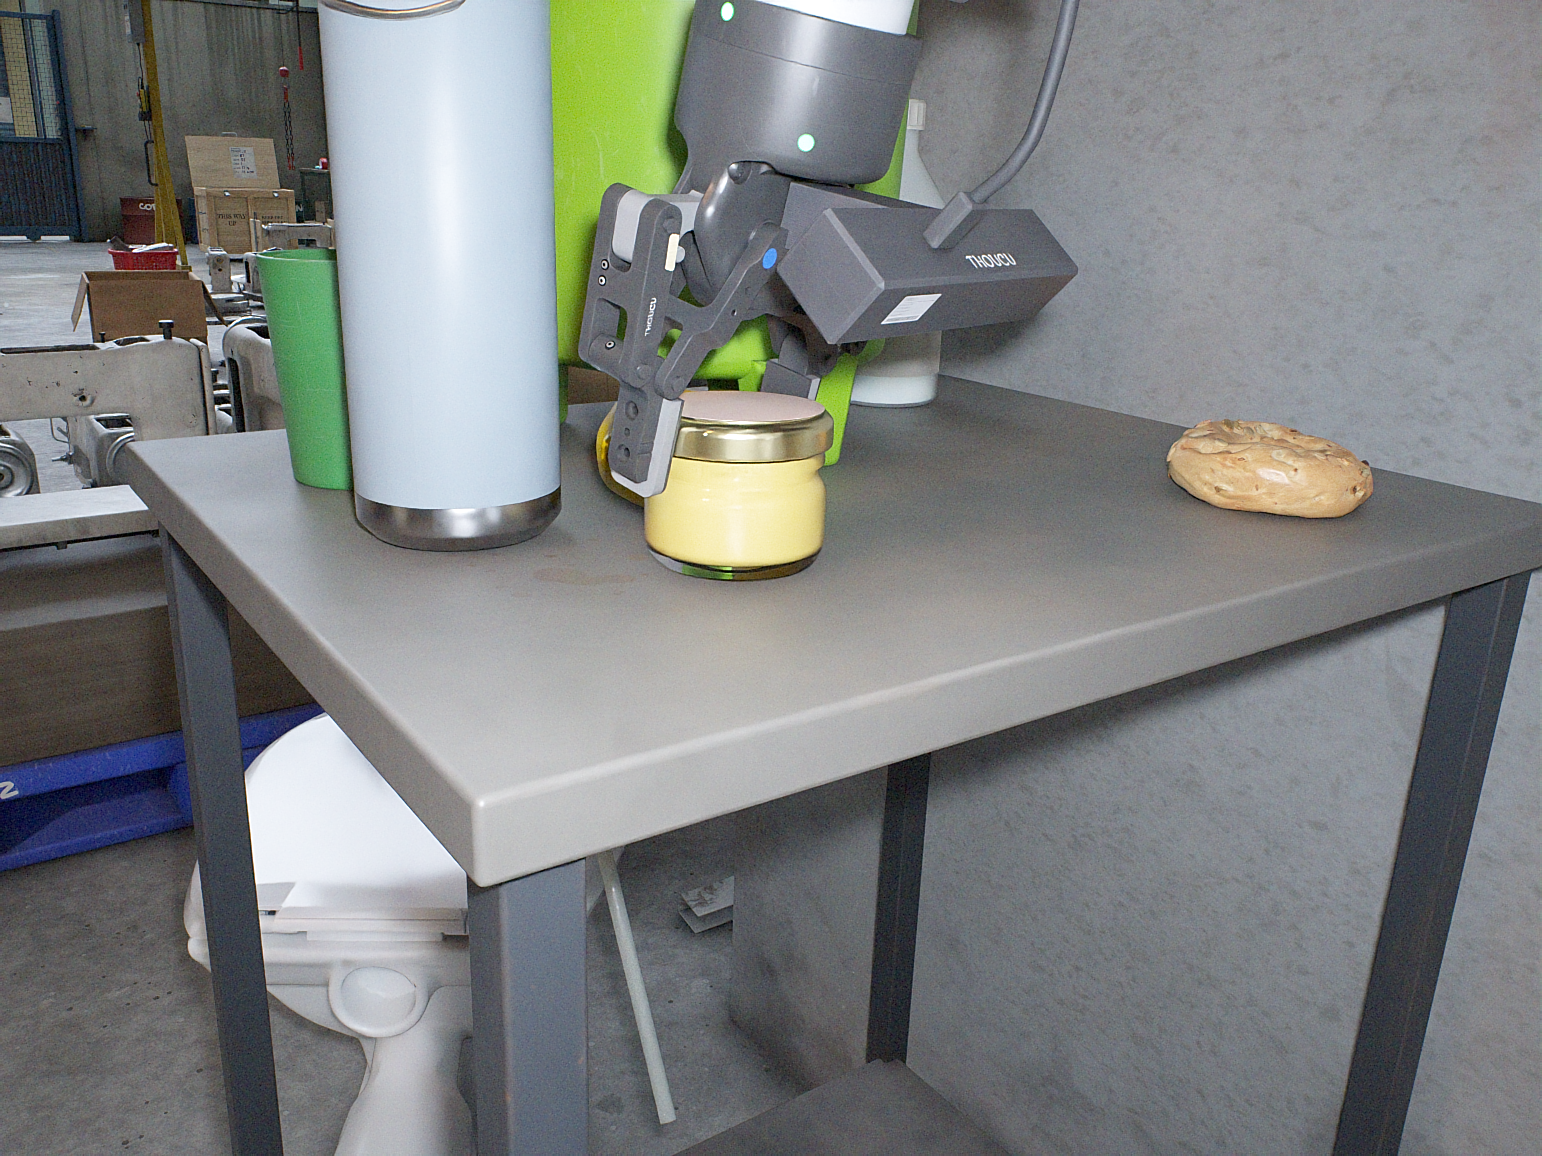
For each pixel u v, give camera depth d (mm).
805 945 1325
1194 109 803
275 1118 764
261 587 445
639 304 398
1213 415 825
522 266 457
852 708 363
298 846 993
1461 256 684
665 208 386
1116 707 930
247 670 1846
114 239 7093
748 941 1421
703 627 416
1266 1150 879
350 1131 1002
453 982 959
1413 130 694
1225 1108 903
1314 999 829
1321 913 815
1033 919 1036
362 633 400
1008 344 963
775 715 351
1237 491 576
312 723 1209
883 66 395
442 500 468
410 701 352
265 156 11327
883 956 1070
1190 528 554
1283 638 486
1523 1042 721
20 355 1792
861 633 415
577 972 344
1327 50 727
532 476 483
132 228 12403
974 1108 1136
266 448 642
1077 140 881
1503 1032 729
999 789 1046
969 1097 1140
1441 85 679
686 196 411
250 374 2053
